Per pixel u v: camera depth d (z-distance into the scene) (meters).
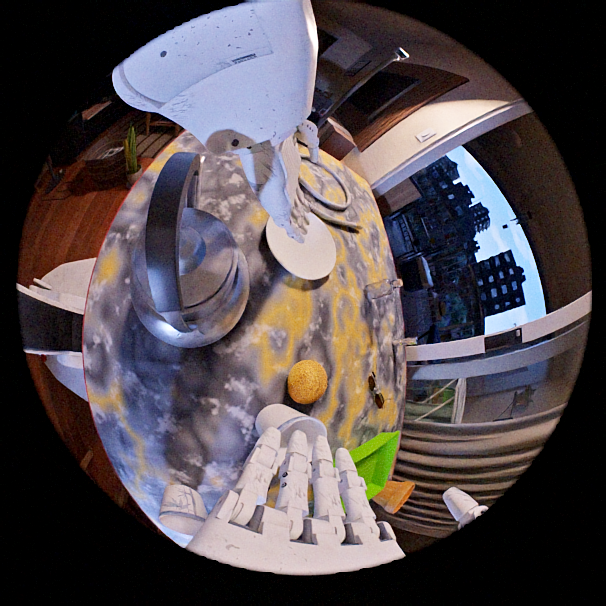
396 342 0.413
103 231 0.446
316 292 0.317
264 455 0.052
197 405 0.152
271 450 0.059
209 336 0.125
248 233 0.269
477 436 0.160
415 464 0.284
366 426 0.294
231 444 0.152
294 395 0.214
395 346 0.433
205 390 0.167
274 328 0.251
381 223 0.613
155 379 0.132
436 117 0.365
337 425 0.256
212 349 0.191
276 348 0.243
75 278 0.168
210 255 0.101
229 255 0.110
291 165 0.121
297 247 0.313
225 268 0.106
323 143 0.753
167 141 0.759
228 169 0.277
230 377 0.192
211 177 0.251
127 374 0.107
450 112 0.278
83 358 0.060
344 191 0.514
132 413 0.088
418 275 2.007
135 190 0.154
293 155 0.122
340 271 0.373
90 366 0.066
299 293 0.295
